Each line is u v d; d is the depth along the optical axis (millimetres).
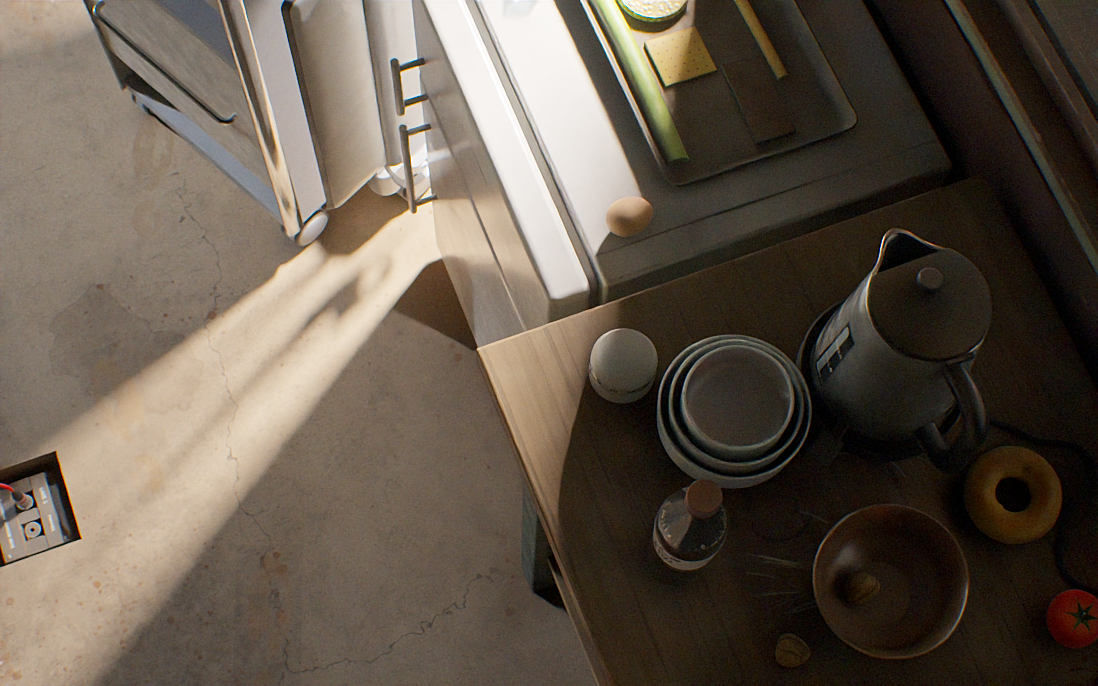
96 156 2726
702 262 1783
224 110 2313
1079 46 1641
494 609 2454
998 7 1656
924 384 1462
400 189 2655
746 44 1849
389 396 2576
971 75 1714
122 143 2735
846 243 1696
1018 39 1640
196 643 2425
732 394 1588
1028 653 1539
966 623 1550
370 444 2547
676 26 1856
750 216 1772
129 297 2631
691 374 1548
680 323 1660
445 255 2550
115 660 2413
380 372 2591
